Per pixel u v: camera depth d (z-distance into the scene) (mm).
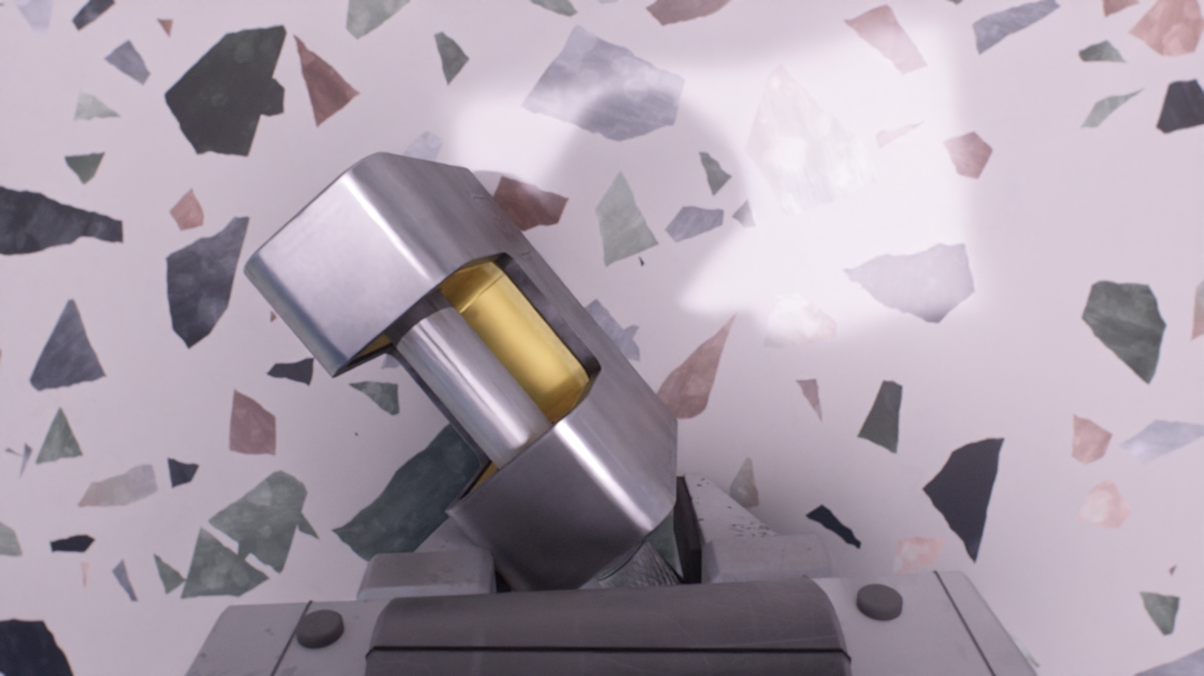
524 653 96
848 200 200
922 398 204
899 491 208
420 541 218
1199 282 197
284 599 223
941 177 198
